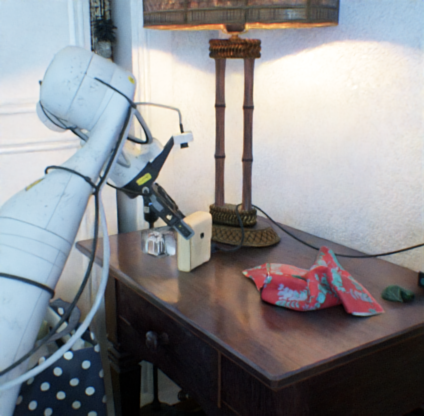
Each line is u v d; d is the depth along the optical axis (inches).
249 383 35.81
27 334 25.42
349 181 51.48
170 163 63.81
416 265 46.84
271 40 57.26
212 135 66.73
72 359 44.17
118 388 53.89
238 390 36.96
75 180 27.05
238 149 64.34
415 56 44.12
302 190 56.70
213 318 37.05
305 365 31.51
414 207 46.18
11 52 54.13
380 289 41.59
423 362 41.04
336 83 51.07
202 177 67.25
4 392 24.51
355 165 50.63
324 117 52.86
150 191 42.25
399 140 46.44
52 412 44.79
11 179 56.69
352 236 52.14
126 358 52.89
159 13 48.21
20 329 25.04
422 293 40.92
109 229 63.59
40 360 43.58
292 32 54.67
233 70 63.01
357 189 50.84
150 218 58.36
